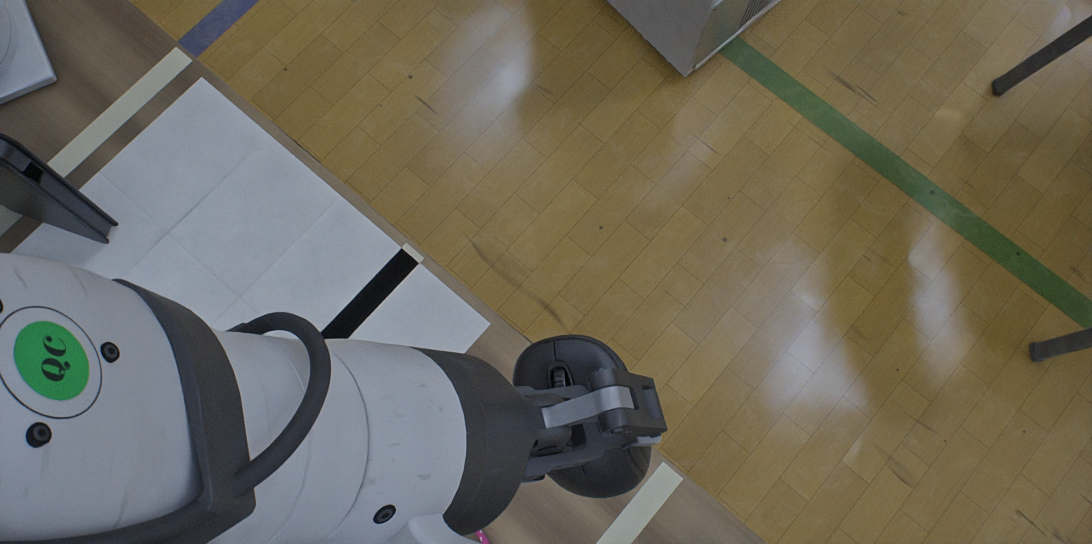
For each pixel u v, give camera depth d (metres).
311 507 0.295
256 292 0.712
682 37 1.721
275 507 0.283
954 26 1.881
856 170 1.791
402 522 0.335
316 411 0.275
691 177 1.778
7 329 0.202
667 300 1.712
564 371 0.489
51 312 0.213
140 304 0.251
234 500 0.246
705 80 1.834
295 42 1.833
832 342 1.699
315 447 0.291
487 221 1.744
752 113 1.817
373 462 0.313
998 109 1.834
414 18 1.854
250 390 0.274
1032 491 1.636
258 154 0.742
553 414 0.407
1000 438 1.660
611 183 1.771
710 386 1.671
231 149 0.743
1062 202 1.784
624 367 0.491
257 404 0.274
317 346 0.297
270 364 0.291
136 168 0.737
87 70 0.758
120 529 0.215
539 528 0.671
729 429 1.651
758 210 1.764
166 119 0.748
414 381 0.341
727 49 1.852
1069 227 1.771
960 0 1.897
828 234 1.754
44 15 0.771
